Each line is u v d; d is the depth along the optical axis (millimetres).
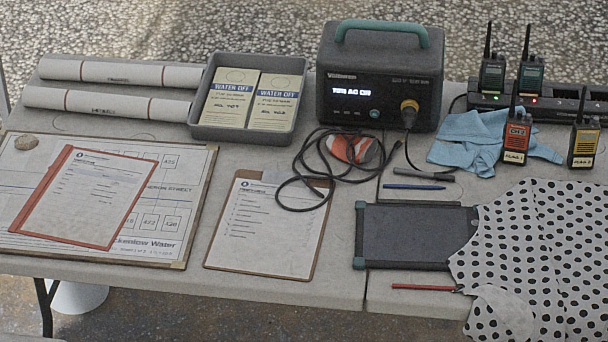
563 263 2171
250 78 2696
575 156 2387
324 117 2528
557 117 2533
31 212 2303
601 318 2052
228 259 2195
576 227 2253
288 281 2149
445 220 2265
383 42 2501
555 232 2246
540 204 2318
